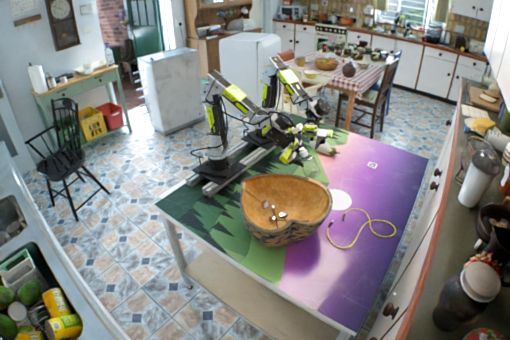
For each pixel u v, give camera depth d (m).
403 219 1.096
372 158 1.474
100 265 1.722
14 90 2.303
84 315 0.677
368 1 4.486
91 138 2.890
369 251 0.975
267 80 1.332
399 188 1.262
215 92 1.085
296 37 5.192
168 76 2.844
